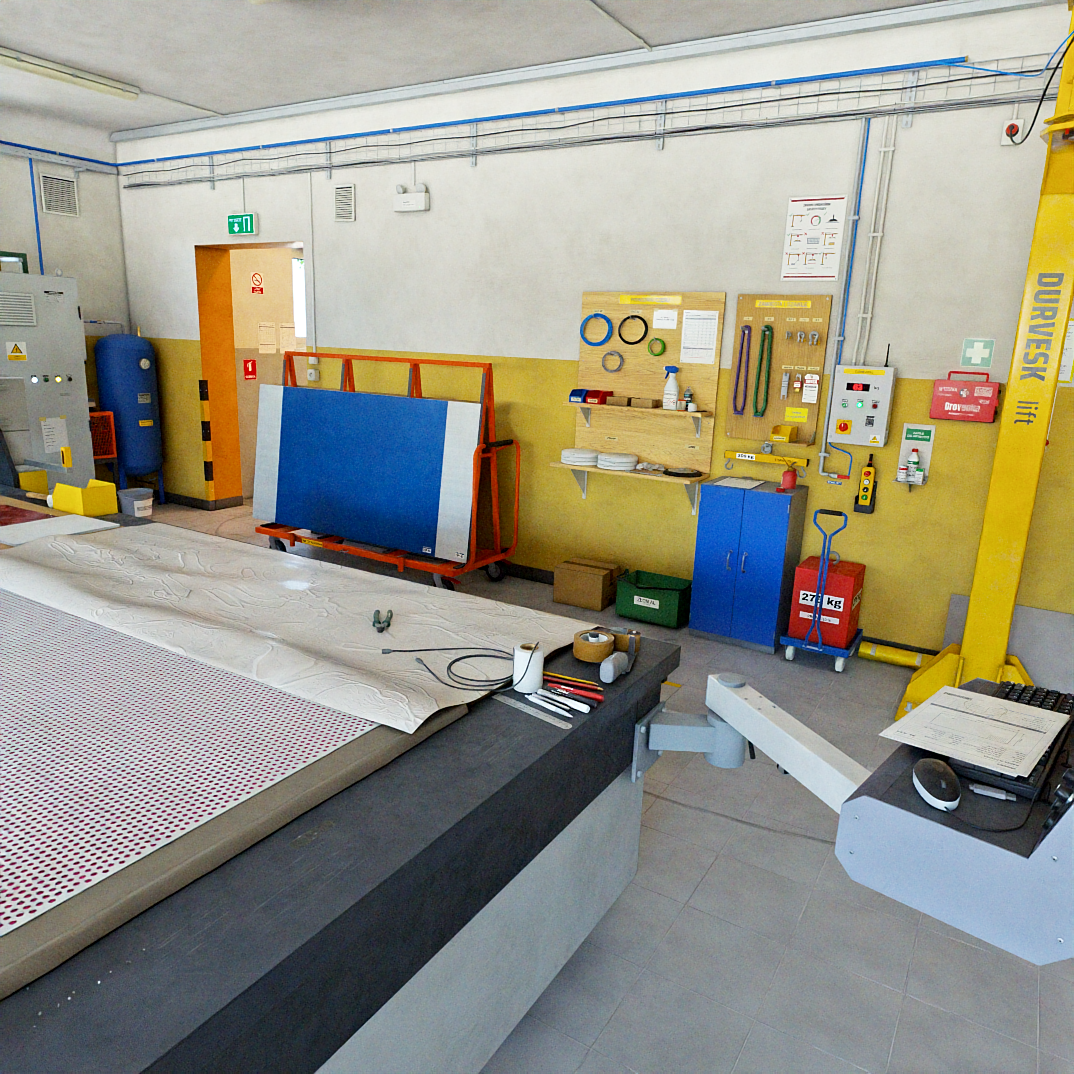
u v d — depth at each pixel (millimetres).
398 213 5692
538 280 5214
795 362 4458
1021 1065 1951
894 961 2268
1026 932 1089
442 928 1477
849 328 4299
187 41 4698
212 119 6381
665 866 2640
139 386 7135
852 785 1694
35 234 6717
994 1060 1962
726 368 4683
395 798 1451
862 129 4058
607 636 2117
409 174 5582
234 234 6526
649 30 4264
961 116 3865
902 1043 2001
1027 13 3663
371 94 5543
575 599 5154
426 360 5208
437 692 1835
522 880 1772
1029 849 1096
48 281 4826
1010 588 3580
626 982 2158
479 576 5729
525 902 1802
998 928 1112
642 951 2269
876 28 3951
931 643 4379
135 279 7360
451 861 1467
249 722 1669
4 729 1603
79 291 7091
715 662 4346
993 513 3560
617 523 5243
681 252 4693
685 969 2210
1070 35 3001
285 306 8022
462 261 5489
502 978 1764
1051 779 1280
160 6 4193
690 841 2778
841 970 2228
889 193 4084
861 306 4232
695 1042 1981
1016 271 3866
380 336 5985
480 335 5524
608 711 1872
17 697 1739
